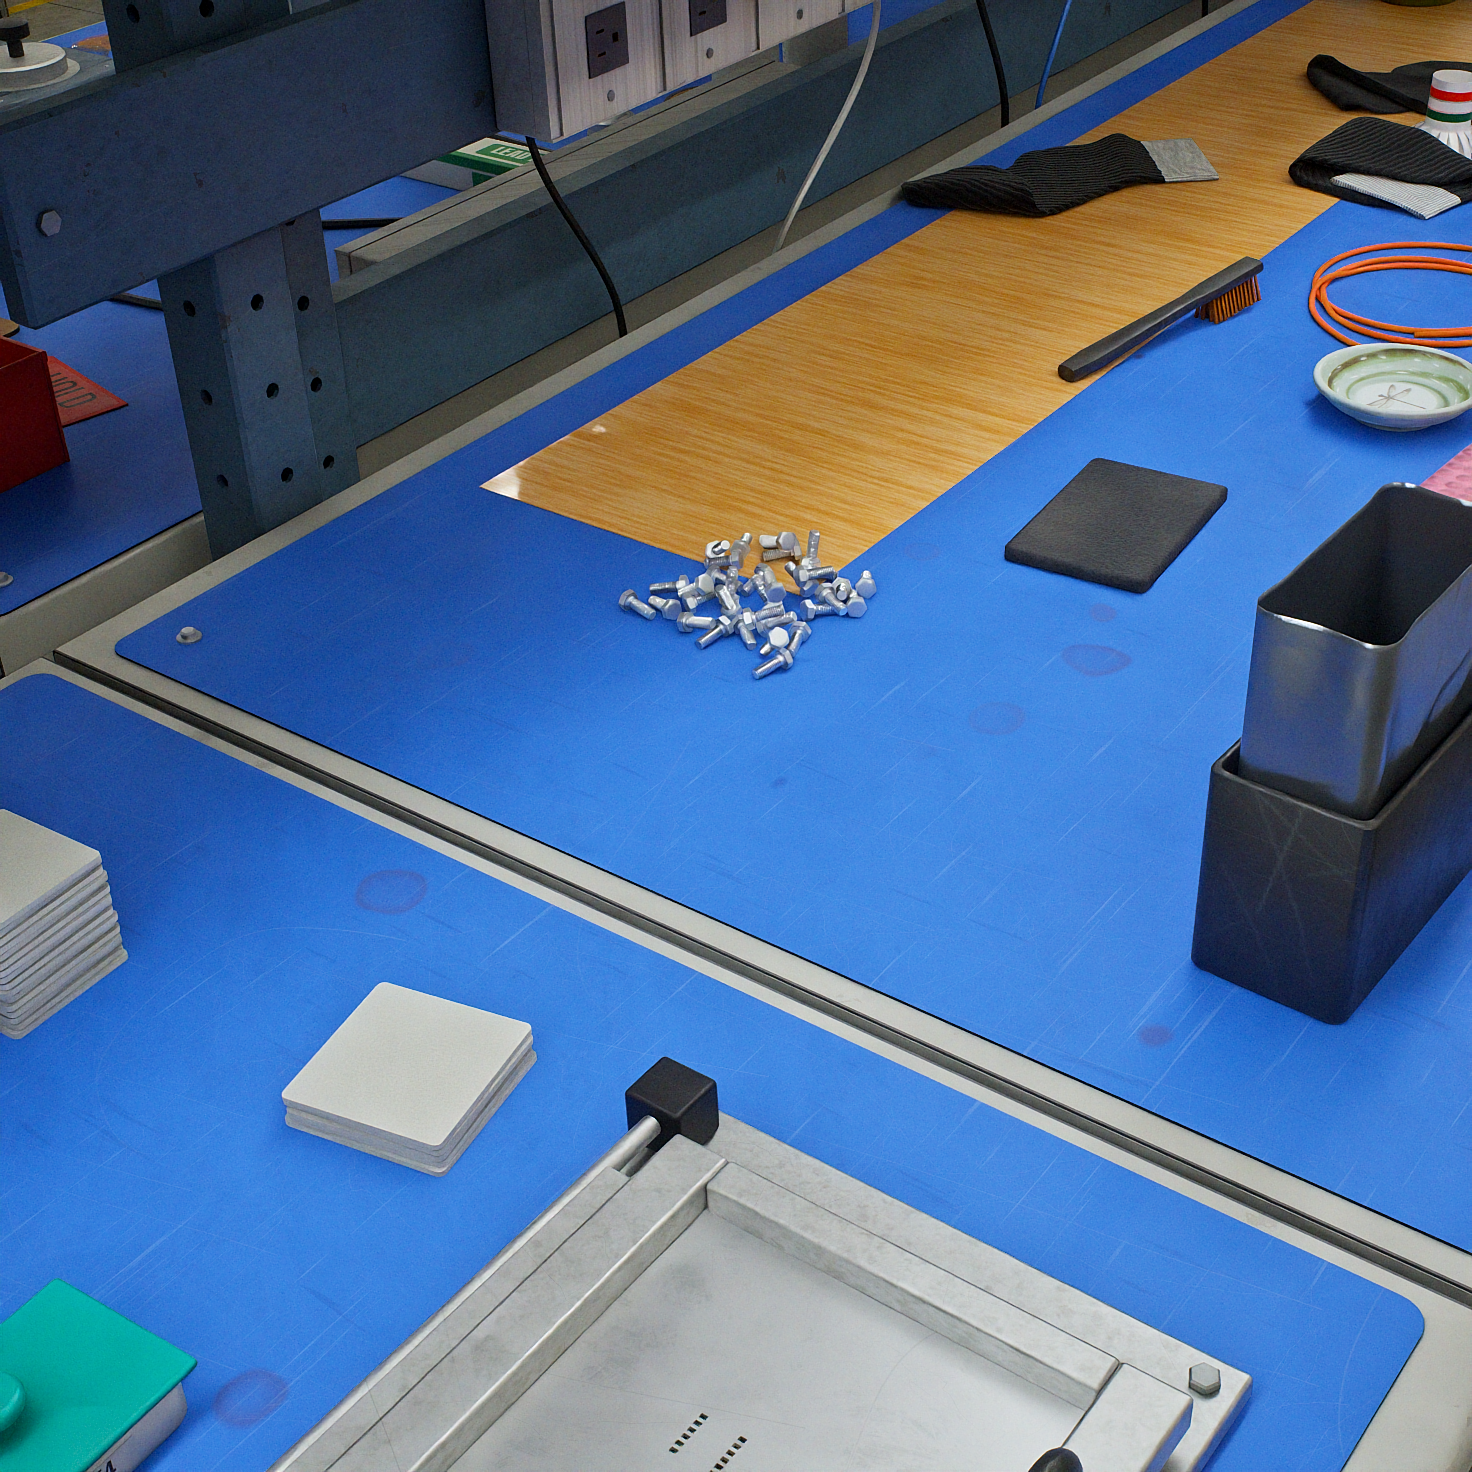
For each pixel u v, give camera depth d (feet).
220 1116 2.648
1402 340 4.381
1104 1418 2.104
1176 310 4.405
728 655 3.491
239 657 3.540
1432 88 5.160
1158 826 3.070
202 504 3.975
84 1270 2.449
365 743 3.317
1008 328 4.518
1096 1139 2.572
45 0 18.165
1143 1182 2.503
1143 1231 2.441
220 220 3.515
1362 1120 2.574
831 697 3.378
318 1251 2.460
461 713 3.377
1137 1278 2.385
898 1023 2.755
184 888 3.031
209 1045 2.757
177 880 3.046
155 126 3.352
